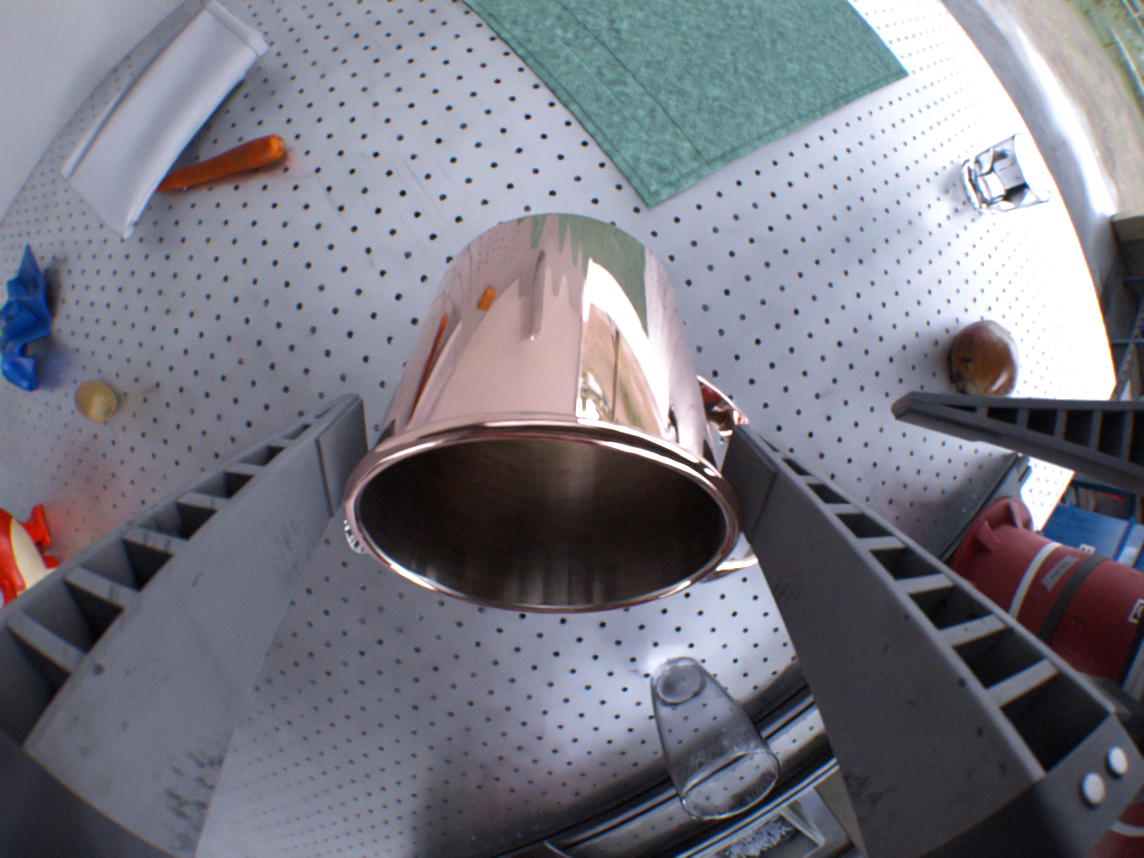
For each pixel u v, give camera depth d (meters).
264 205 0.325
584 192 0.354
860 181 0.379
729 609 0.392
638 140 0.351
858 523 0.071
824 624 0.063
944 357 0.402
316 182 0.329
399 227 0.341
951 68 0.386
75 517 0.315
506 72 0.339
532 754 0.384
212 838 0.353
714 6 0.347
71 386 0.307
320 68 0.318
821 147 0.372
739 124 0.358
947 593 0.051
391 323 0.346
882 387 0.394
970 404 0.077
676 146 0.354
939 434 0.407
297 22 0.308
